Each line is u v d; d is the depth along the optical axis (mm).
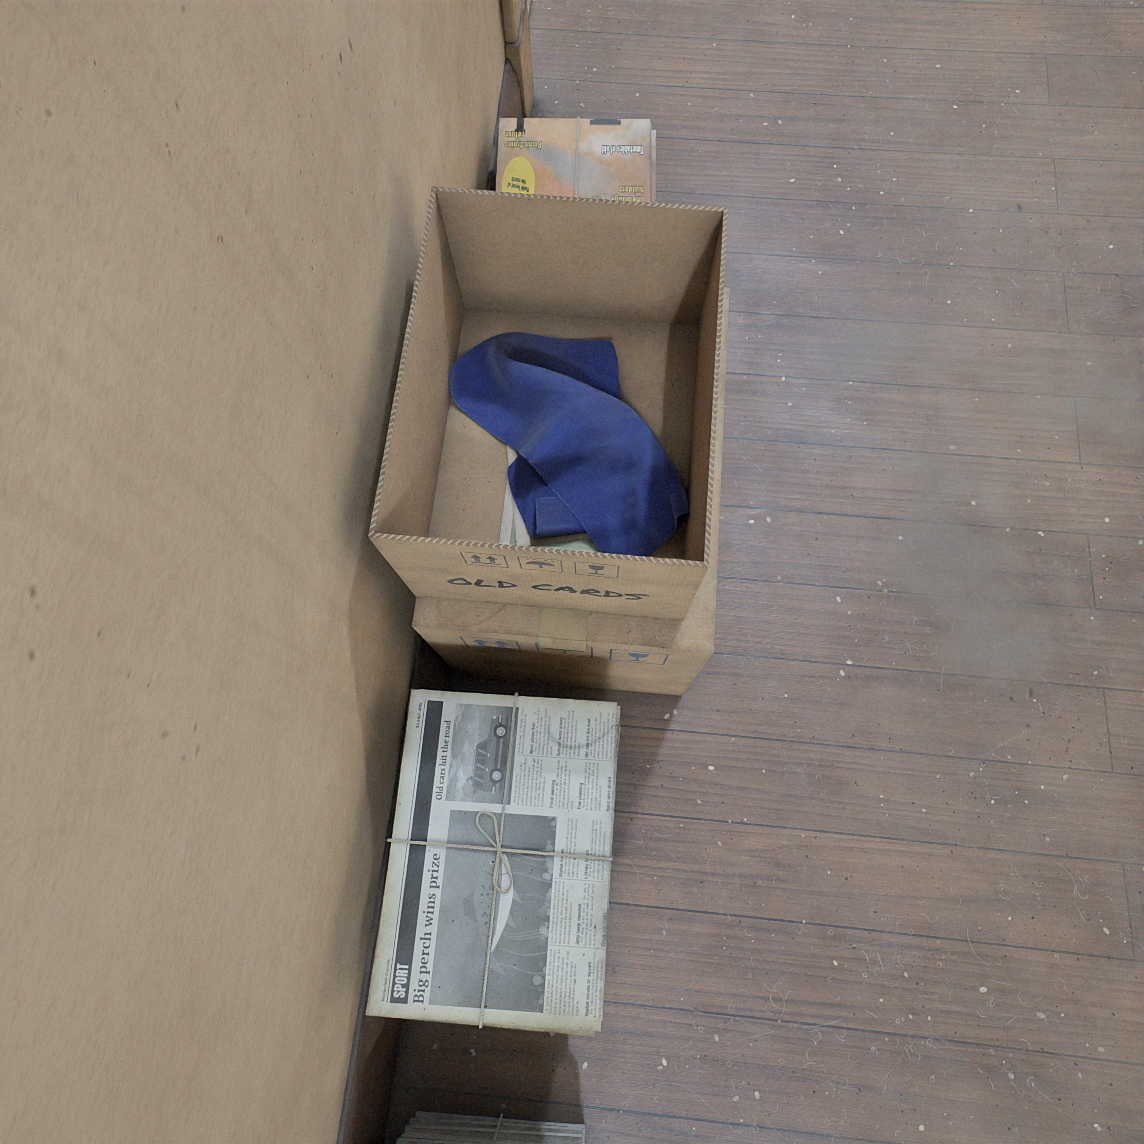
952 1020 963
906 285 1265
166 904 436
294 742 596
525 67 1261
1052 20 1417
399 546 657
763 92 1381
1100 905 998
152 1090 441
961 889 1005
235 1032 540
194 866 463
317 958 693
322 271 575
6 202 288
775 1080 946
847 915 997
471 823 754
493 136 1169
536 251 804
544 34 1424
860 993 972
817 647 1096
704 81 1389
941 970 978
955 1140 928
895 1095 941
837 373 1220
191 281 408
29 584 313
